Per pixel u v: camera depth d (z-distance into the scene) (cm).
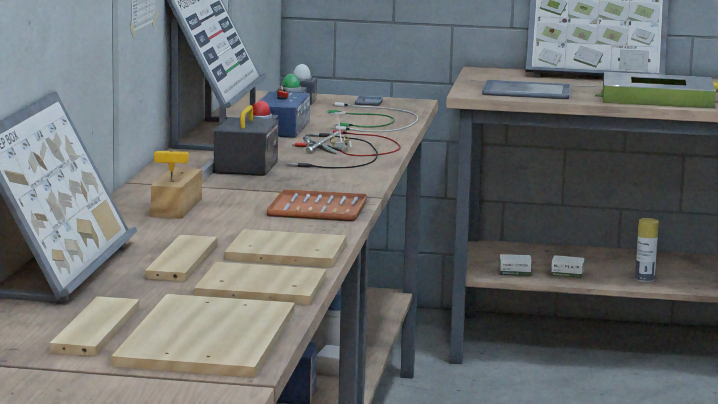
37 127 333.5
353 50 594.3
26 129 328.1
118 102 398.8
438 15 587.1
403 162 440.4
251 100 480.7
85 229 334.2
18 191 312.9
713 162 585.2
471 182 591.0
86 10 370.2
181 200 376.1
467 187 540.2
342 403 404.8
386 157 443.4
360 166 432.3
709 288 546.7
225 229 368.8
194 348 286.1
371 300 525.0
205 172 413.0
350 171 426.5
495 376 544.0
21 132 325.3
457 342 552.8
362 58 594.5
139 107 418.0
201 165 428.8
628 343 579.5
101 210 345.8
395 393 526.6
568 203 595.9
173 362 279.8
